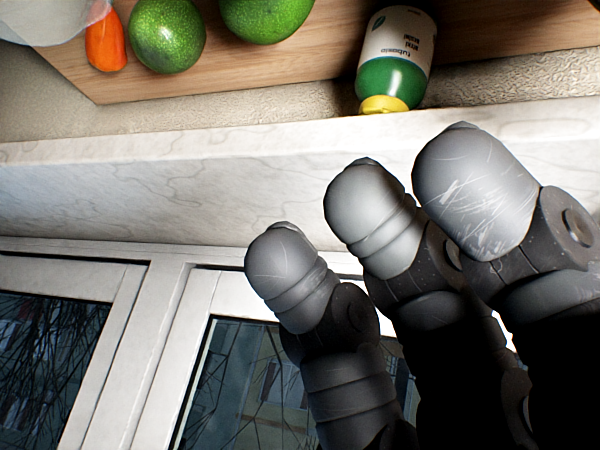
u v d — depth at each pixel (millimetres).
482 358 107
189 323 582
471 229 95
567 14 405
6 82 827
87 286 674
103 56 526
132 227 612
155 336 580
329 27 472
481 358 107
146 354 574
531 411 93
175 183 476
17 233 749
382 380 123
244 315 557
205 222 545
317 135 378
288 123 395
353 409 117
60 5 530
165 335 587
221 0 398
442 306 110
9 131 757
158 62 442
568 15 406
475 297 112
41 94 766
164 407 548
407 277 114
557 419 88
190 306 592
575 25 412
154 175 471
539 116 312
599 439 78
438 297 111
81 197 563
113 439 544
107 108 683
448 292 111
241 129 414
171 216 552
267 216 494
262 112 561
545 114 311
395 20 414
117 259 687
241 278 580
